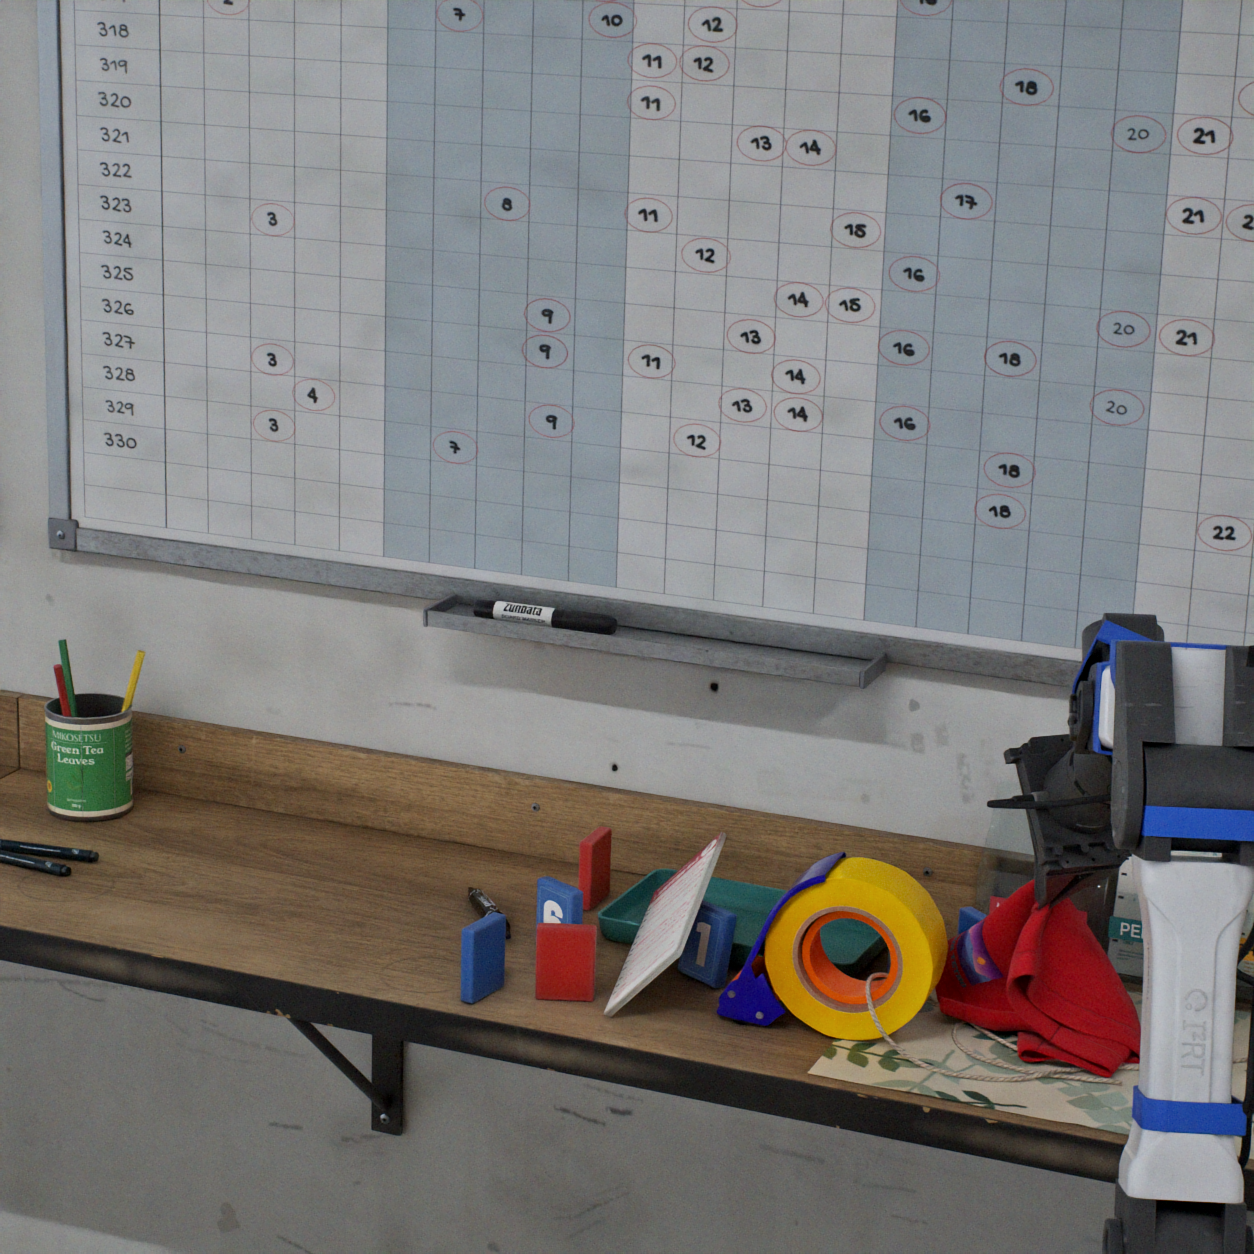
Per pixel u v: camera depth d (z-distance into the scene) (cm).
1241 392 216.8
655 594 239.8
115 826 254.8
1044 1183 240.7
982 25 217.8
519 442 241.3
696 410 234.4
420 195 239.4
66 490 259.7
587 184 233.4
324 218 243.4
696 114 228.3
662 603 239.8
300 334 247.0
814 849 239.6
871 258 225.6
